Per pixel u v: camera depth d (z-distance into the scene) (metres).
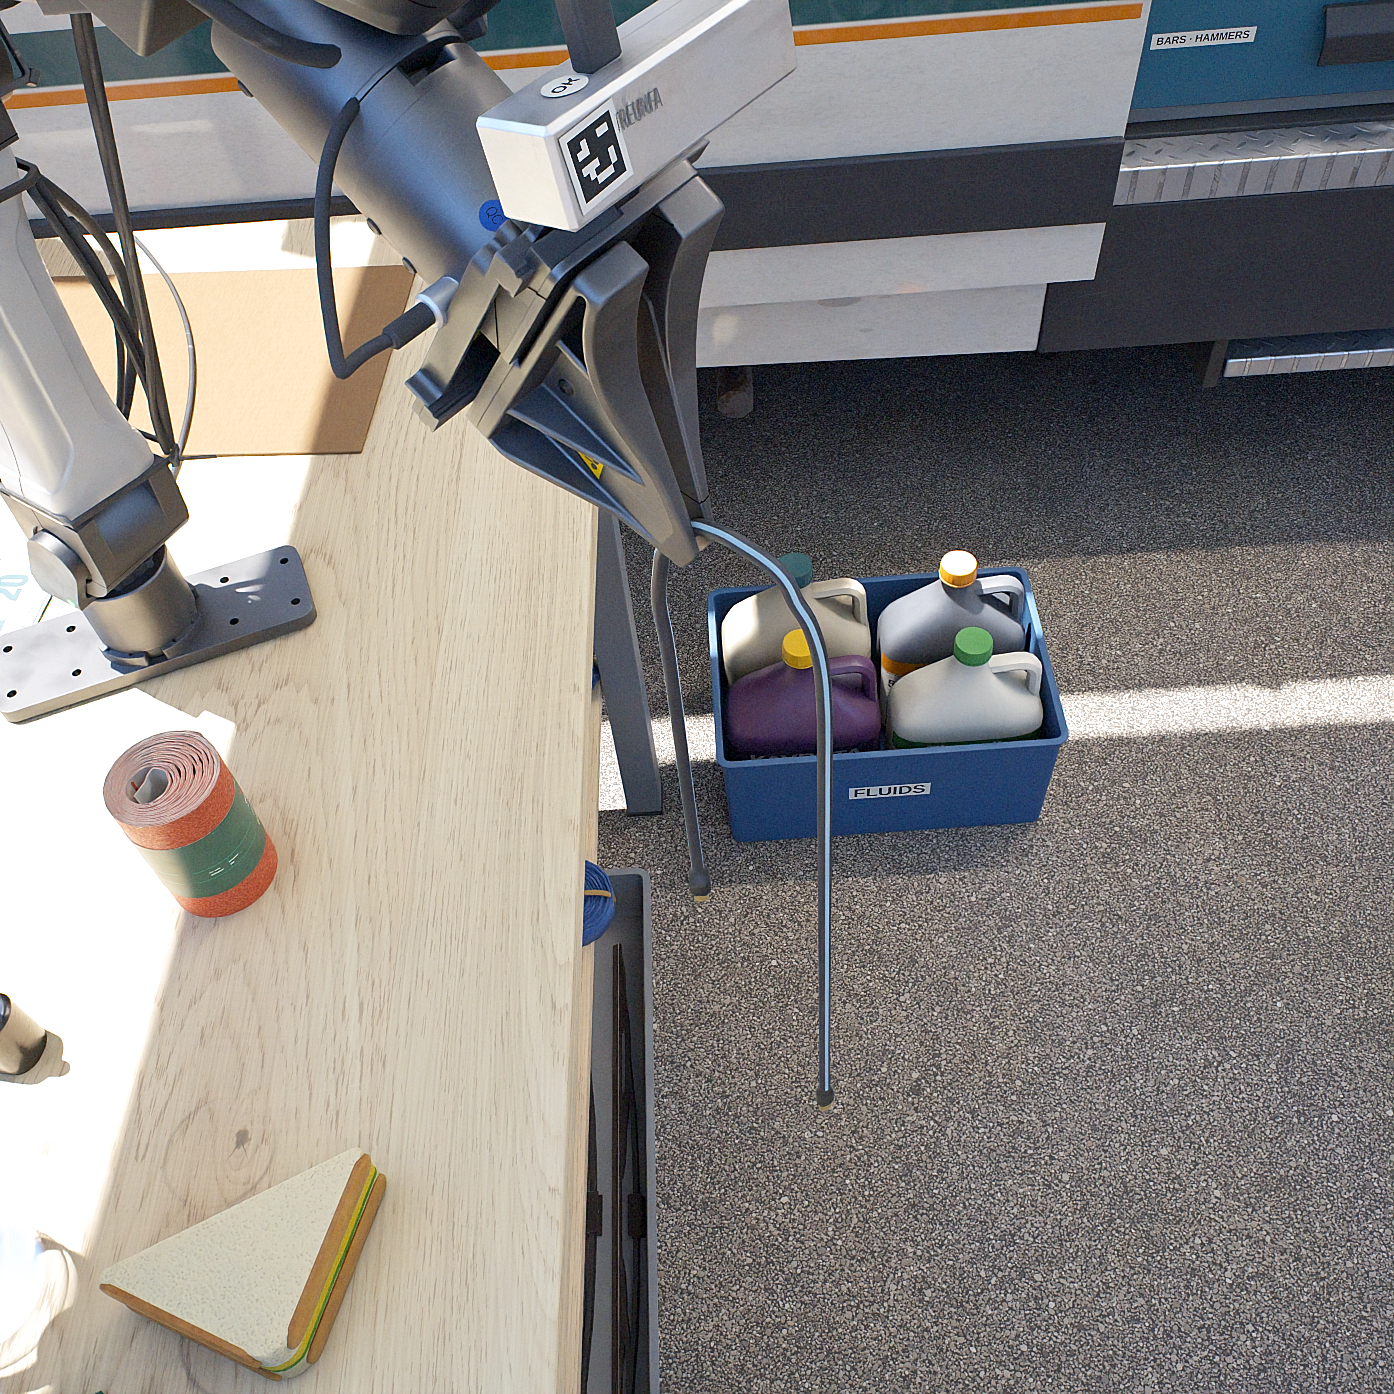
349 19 0.367
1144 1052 1.533
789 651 1.538
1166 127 1.590
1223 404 2.197
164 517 0.765
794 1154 1.490
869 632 1.711
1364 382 2.205
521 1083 0.663
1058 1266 1.399
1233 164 1.546
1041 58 1.369
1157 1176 1.448
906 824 1.720
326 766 0.793
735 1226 1.447
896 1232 1.431
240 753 0.803
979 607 1.656
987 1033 1.561
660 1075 1.558
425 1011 0.691
